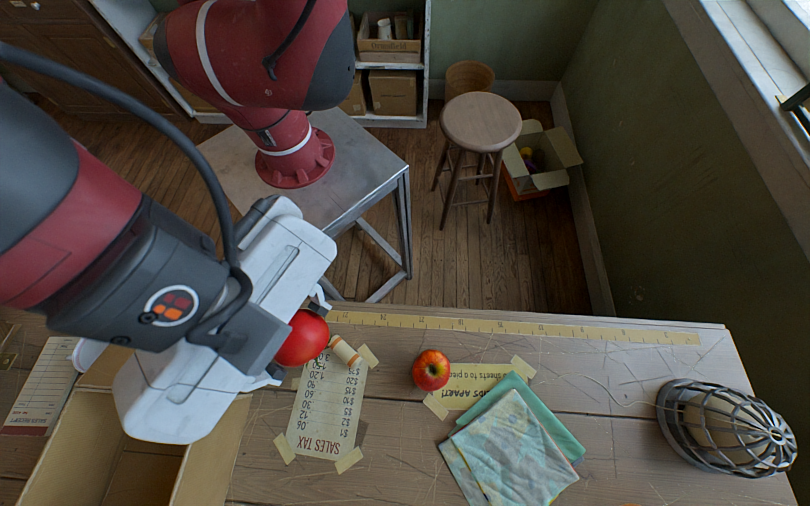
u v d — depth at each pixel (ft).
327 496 1.495
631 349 1.747
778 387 2.308
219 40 1.220
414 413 1.641
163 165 6.463
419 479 1.513
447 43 5.930
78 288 0.443
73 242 0.454
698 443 1.487
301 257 0.871
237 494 1.511
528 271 5.115
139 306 0.471
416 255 5.319
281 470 1.549
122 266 0.448
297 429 1.625
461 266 5.197
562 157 5.091
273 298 0.831
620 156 4.341
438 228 5.544
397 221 3.256
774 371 2.339
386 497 1.486
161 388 0.637
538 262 5.181
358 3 5.394
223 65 1.263
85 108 6.703
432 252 5.334
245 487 1.523
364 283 5.122
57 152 0.443
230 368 0.780
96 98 6.445
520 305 4.864
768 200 2.435
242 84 1.318
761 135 2.464
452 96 5.905
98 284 0.434
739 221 2.652
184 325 0.531
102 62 5.618
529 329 1.813
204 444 1.336
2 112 0.401
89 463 1.436
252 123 1.883
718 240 2.834
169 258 0.500
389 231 5.553
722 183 2.821
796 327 2.215
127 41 5.202
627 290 4.059
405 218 3.133
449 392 1.678
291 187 2.335
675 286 3.291
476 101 3.935
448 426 1.609
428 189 5.941
